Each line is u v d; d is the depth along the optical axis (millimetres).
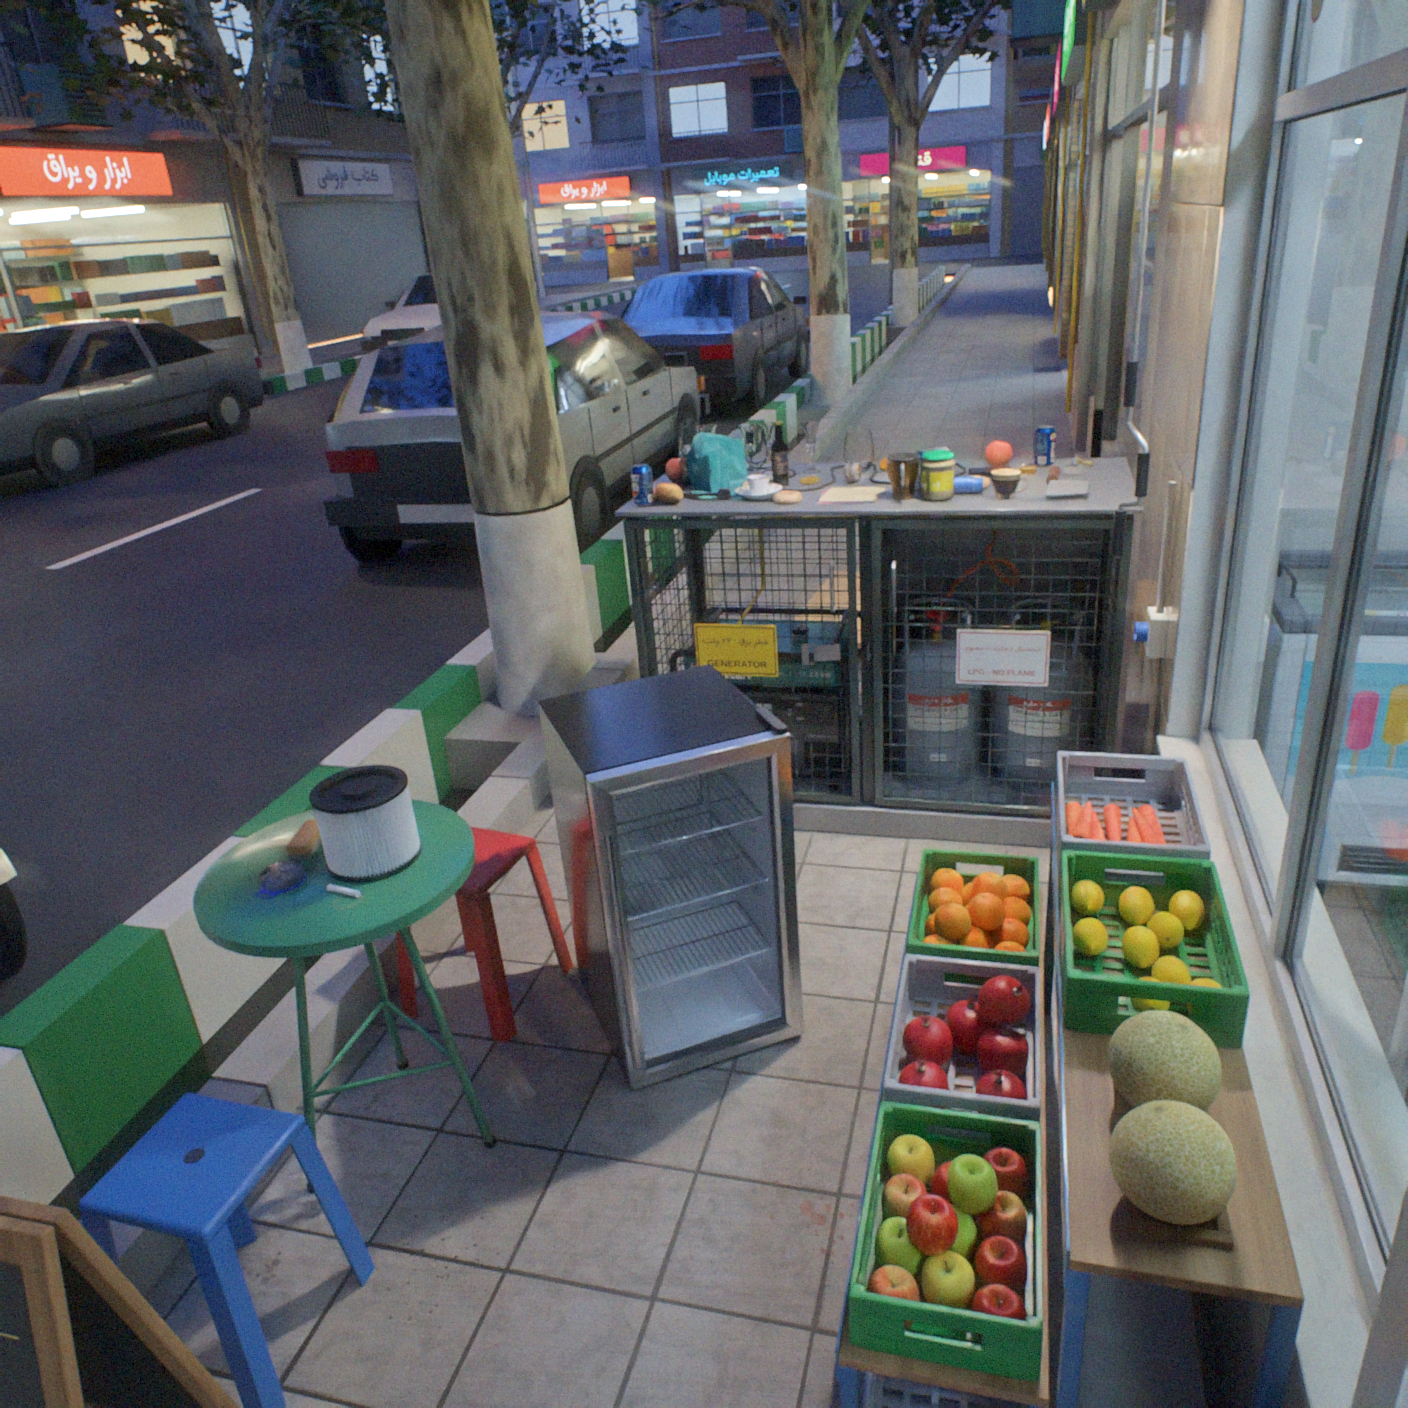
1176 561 2734
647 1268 2142
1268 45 2171
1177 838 2115
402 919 2040
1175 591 2730
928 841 3489
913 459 3127
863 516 3148
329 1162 2447
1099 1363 1784
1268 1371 1298
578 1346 2002
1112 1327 1839
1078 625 3318
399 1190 2362
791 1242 2170
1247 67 2194
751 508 3226
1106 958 1810
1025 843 3413
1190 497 2556
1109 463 3419
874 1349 1490
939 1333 1502
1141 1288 1900
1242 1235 1319
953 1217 1534
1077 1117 1505
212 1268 1794
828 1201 2254
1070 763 2272
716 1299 2069
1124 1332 1829
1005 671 3197
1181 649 2705
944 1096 1777
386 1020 2609
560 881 3434
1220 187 2320
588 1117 2514
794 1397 1887
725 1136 2432
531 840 2833
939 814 3449
